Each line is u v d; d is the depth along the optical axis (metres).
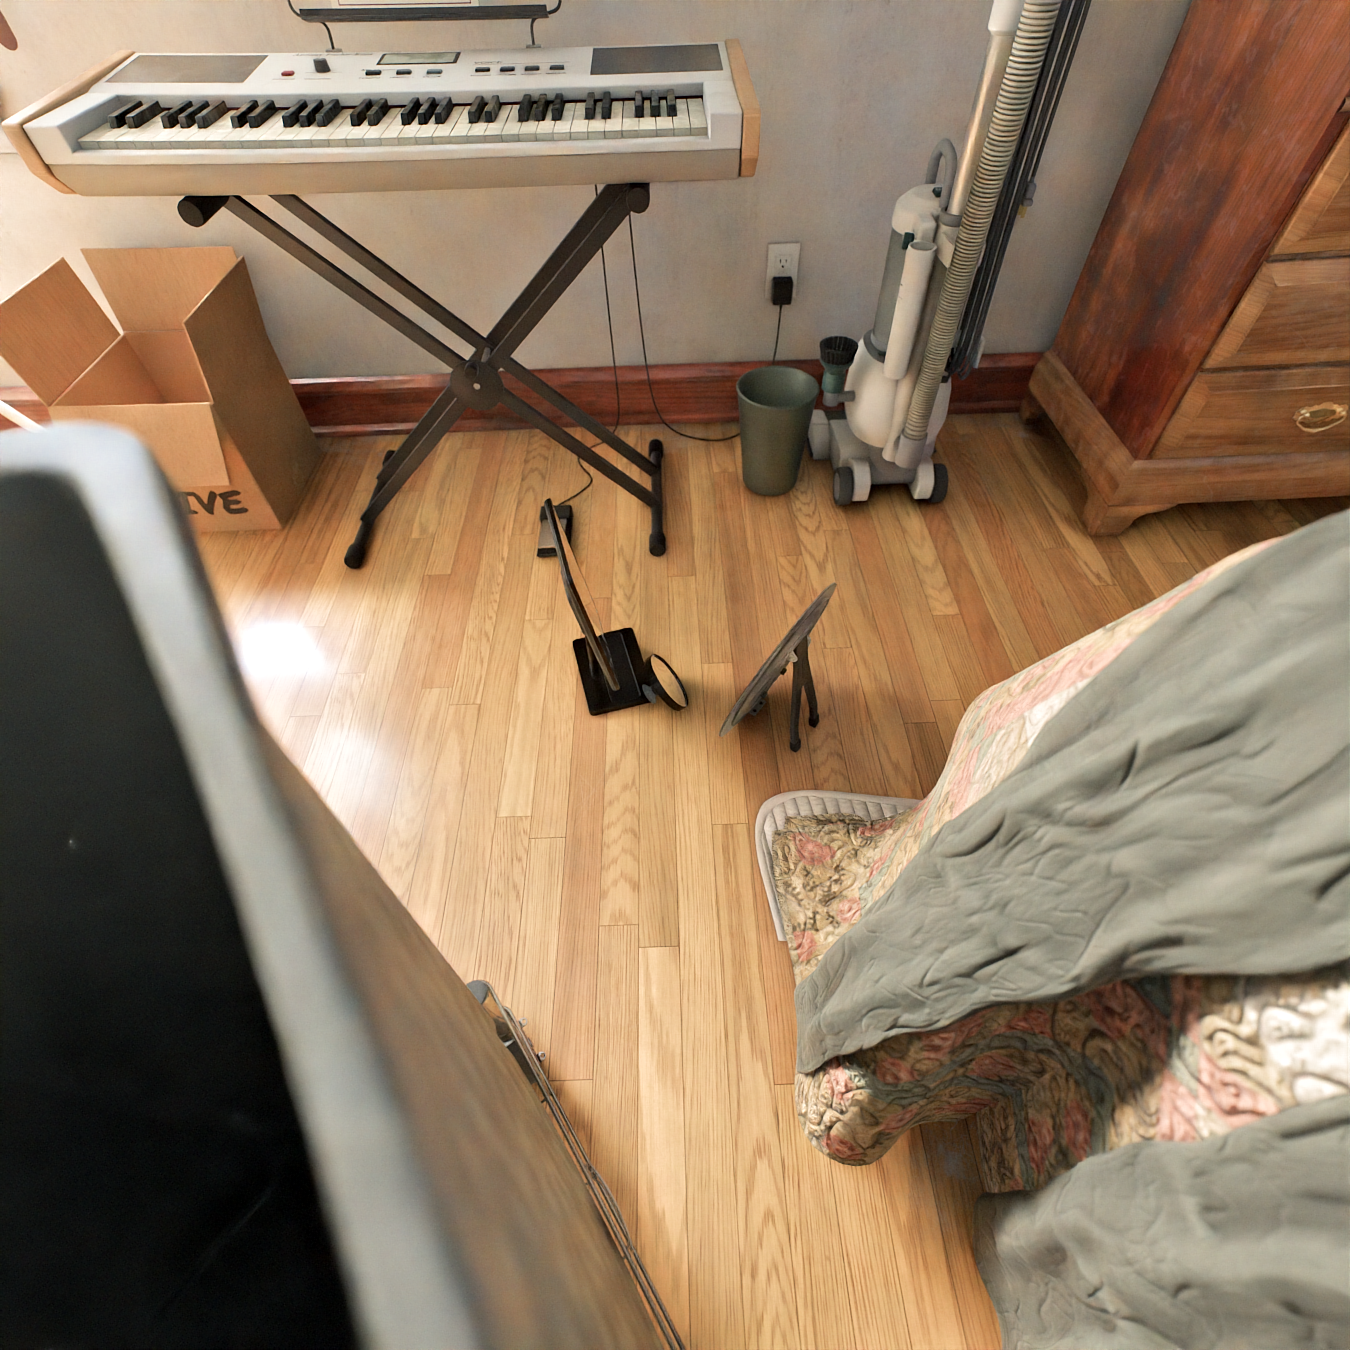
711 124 0.945
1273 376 1.262
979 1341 0.737
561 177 1.000
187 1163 0.524
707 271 1.582
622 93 1.050
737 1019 0.935
